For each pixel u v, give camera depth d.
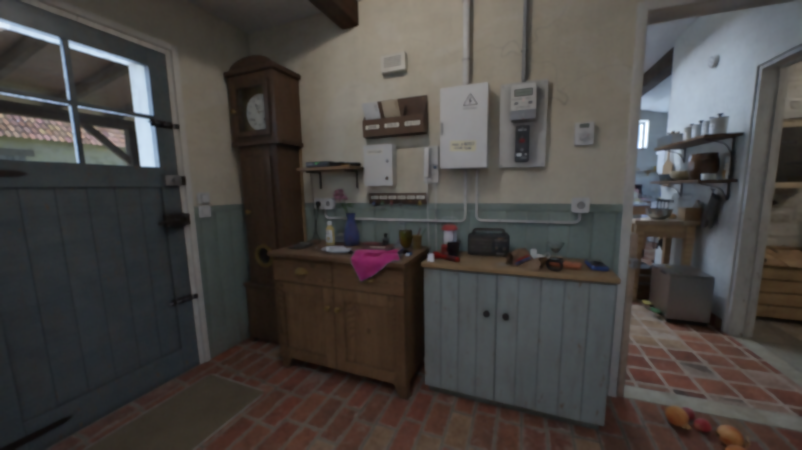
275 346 2.275
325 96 2.131
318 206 2.197
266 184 2.095
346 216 2.006
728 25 2.429
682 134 2.808
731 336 2.296
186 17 1.890
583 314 1.353
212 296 2.111
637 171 6.630
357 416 1.562
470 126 1.670
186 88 1.908
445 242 1.786
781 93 2.030
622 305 1.592
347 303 1.725
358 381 1.845
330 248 1.799
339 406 1.634
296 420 1.537
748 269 2.224
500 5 1.644
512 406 1.582
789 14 1.852
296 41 2.163
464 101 1.664
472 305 1.542
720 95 2.514
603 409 1.371
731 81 2.382
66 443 1.400
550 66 1.593
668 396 1.659
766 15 2.035
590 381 1.377
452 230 1.754
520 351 1.480
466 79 1.715
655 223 2.826
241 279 2.331
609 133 1.533
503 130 1.693
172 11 1.813
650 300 2.870
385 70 1.884
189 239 1.950
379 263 1.563
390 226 2.061
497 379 1.543
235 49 2.222
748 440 1.294
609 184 1.562
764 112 2.084
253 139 2.083
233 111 2.063
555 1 1.548
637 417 1.513
